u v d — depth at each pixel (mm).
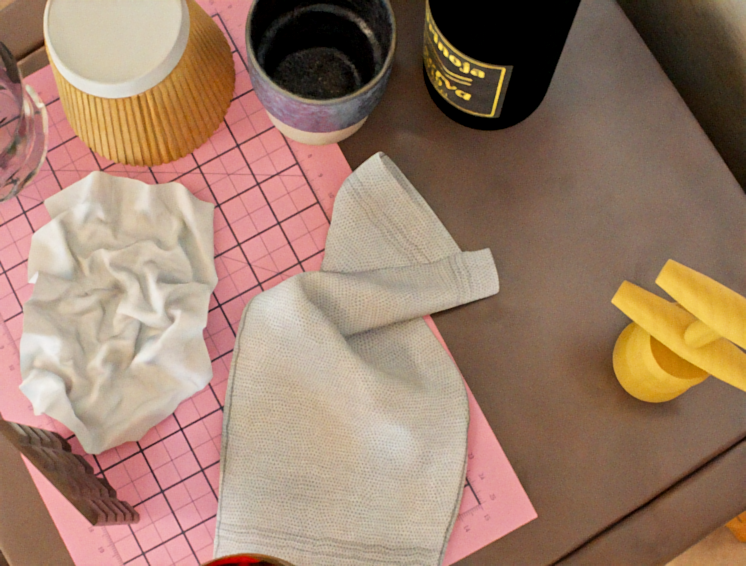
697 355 688
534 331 804
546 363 801
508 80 718
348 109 737
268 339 778
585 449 794
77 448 797
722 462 791
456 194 817
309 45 823
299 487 779
